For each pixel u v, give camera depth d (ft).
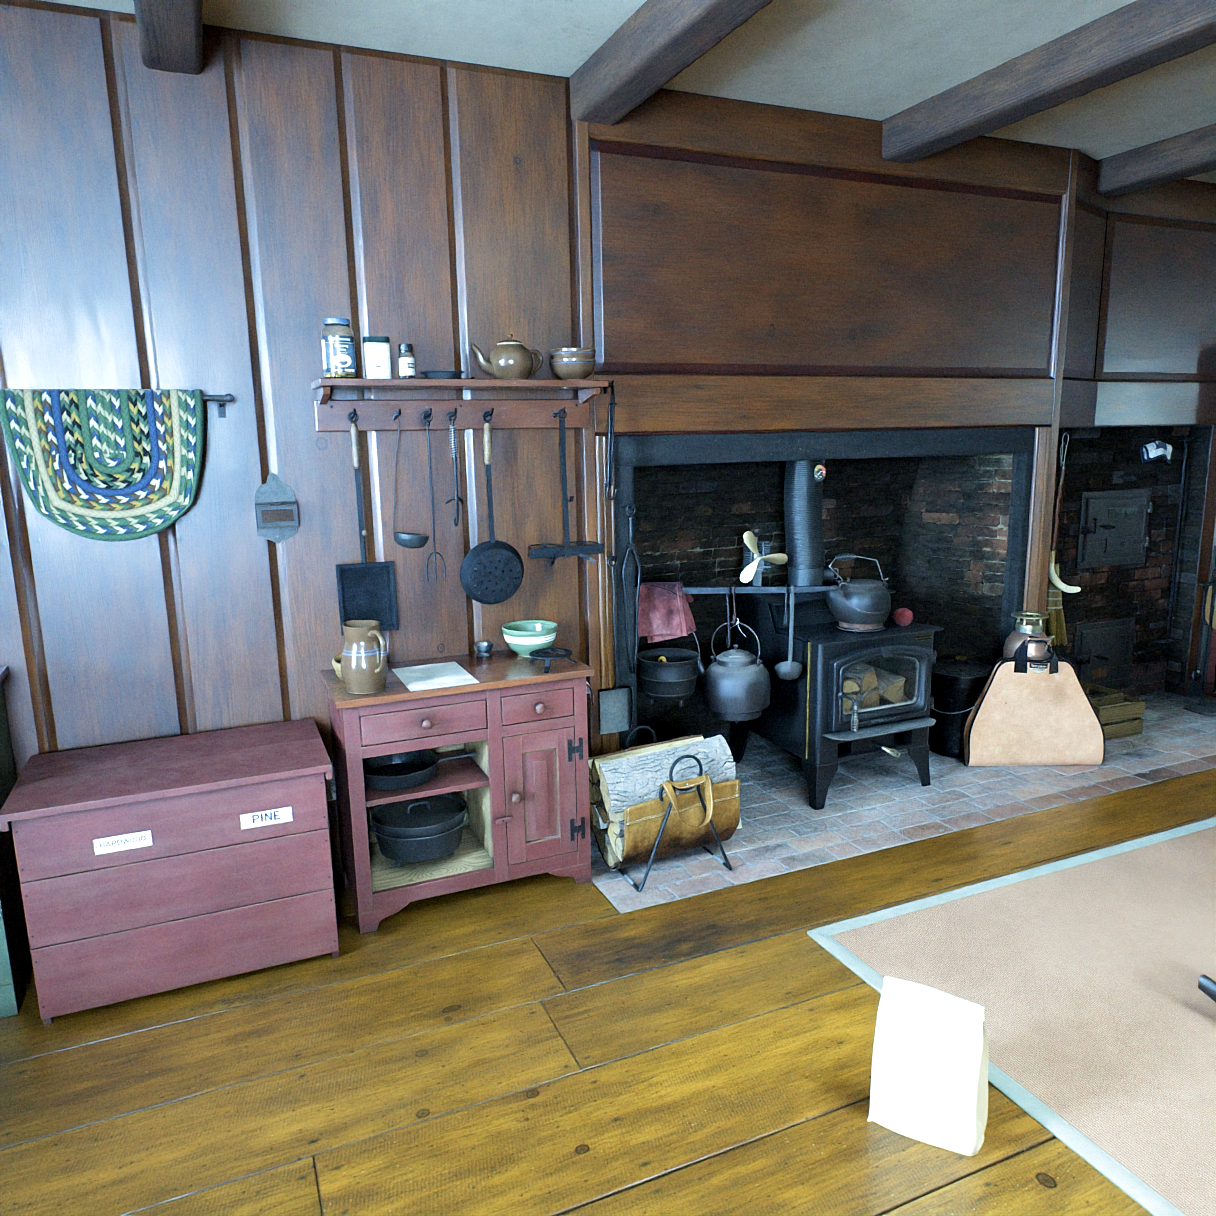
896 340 12.038
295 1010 7.927
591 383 9.733
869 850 10.732
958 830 11.233
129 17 8.155
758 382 11.267
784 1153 6.259
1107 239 13.972
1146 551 16.047
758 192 10.875
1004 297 12.651
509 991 8.140
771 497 13.713
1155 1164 6.082
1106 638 15.918
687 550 13.488
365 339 8.856
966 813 11.707
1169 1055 7.129
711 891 9.873
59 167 8.116
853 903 9.546
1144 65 8.608
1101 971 8.241
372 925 9.160
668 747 10.550
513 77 9.555
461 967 8.522
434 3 8.094
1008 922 9.084
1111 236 13.976
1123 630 16.062
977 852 10.632
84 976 7.774
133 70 8.218
